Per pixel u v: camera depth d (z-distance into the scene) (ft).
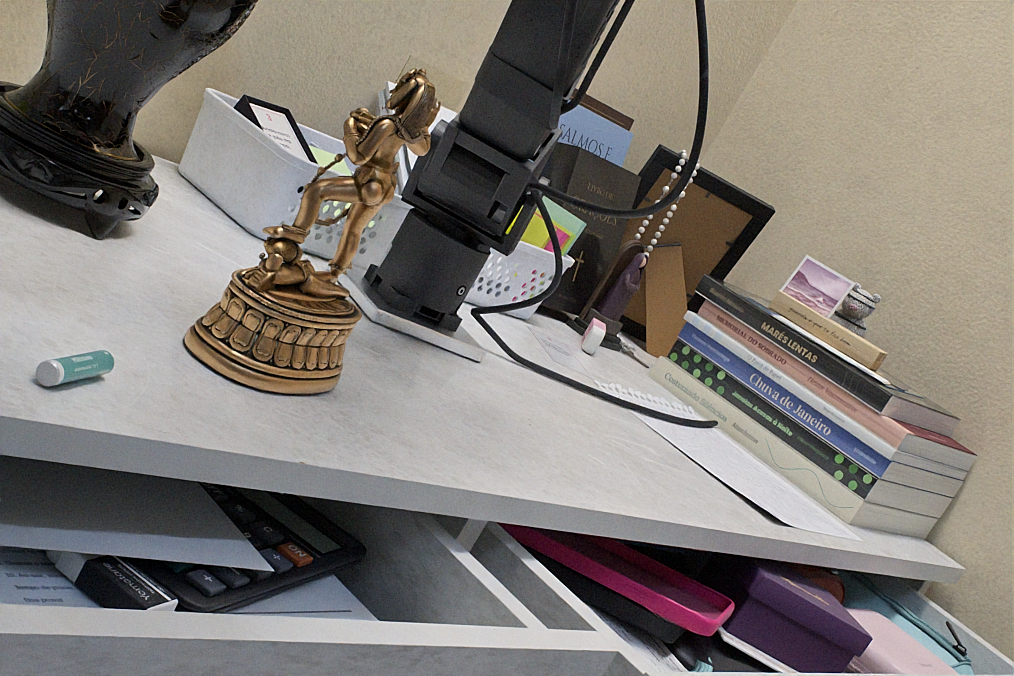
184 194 3.115
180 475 1.844
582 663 2.126
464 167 2.898
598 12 2.614
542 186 2.853
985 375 3.955
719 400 3.873
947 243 4.100
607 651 2.157
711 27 4.379
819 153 4.419
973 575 3.868
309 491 2.017
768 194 4.505
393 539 2.364
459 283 3.038
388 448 2.235
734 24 4.440
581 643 2.127
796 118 4.495
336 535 2.341
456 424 2.561
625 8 2.543
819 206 4.383
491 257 3.603
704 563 3.551
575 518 2.490
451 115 3.820
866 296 4.023
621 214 2.622
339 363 2.338
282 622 1.693
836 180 4.363
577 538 3.108
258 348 2.142
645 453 3.129
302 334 2.187
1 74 3.018
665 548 3.415
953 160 4.138
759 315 3.859
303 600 2.160
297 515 2.337
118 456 1.762
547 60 2.701
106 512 1.981
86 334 2.004
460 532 2.395
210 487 2.240
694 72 4.437
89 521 1.931
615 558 3.075
